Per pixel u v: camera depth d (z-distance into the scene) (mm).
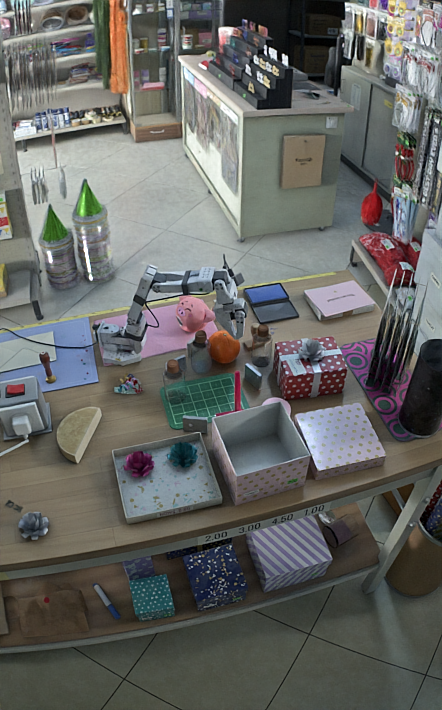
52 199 3906
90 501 999
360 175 4206
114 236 3465
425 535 1451
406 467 1059
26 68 2245
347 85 3971
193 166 4314
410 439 1111
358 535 1621
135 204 3803
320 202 3322
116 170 4278
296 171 3067
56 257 2885
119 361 1270
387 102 3526
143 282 1127
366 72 3817
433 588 1641
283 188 3122
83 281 3086
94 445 1102
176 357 1304
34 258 2857
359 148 4064
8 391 1060
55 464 1061
